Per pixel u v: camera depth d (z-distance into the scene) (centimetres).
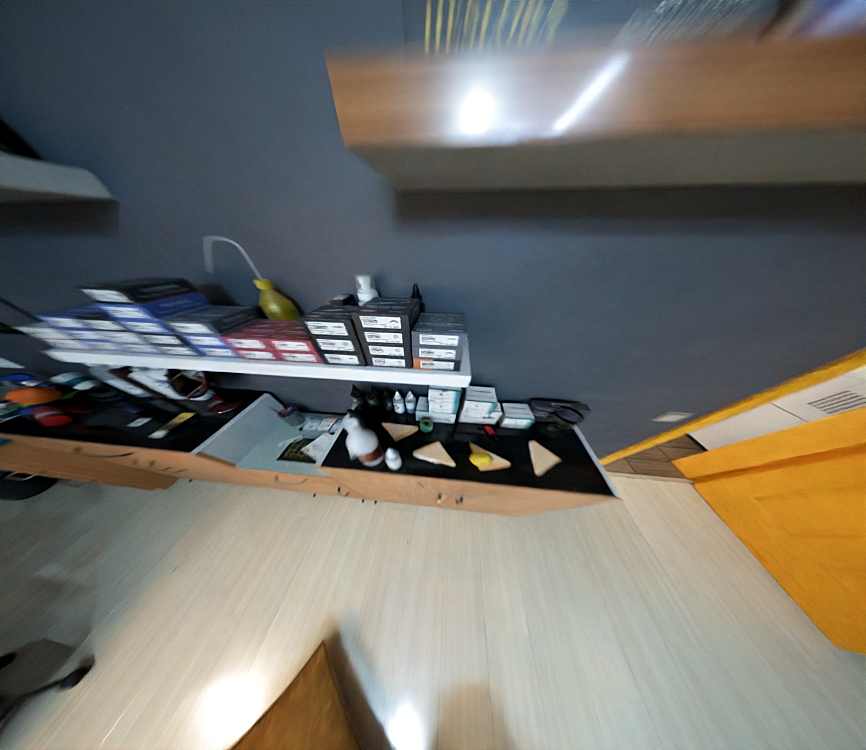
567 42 13.7
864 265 35.2
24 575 100.5
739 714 71.4
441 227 36.9
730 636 85.4
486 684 76.1
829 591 85.9
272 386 89.7
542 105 14.6
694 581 99.1
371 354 40.0
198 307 44.5
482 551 108.5
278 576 100.3
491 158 19.9
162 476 132.2
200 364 46.3
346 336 36.4
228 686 75.7
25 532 115.1
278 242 41.8
